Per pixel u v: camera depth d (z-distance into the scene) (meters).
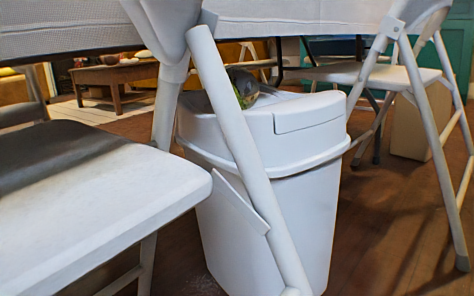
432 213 0.873
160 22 0.234
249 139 0.278
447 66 0.900
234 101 0.275
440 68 2.133
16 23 0.208
